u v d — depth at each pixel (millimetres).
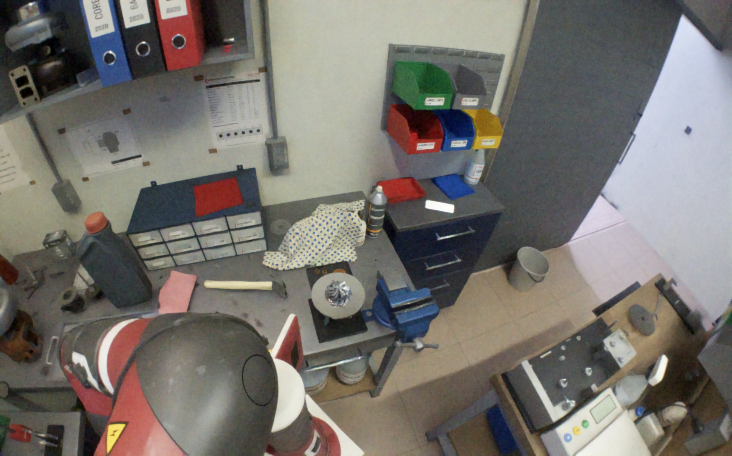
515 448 1087
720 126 1386
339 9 835
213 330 178
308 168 1237
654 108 2057
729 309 474
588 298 1955
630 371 704
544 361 770
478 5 897
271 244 1131
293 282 1009
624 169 2613
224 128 1018
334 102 1065
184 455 124
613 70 1145
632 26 960
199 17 650
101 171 964
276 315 916
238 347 175
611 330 828
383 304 900
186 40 552
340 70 985
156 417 129
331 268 1051
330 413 1474
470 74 991
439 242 1323
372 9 855
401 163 1344
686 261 1950
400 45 948
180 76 847
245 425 150
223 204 974
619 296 1937
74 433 650
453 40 985
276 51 885
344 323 882
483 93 953
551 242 2252
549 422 578
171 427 127
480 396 1509
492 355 1691
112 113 845
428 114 1087
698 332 749
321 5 814
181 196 1020
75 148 868
